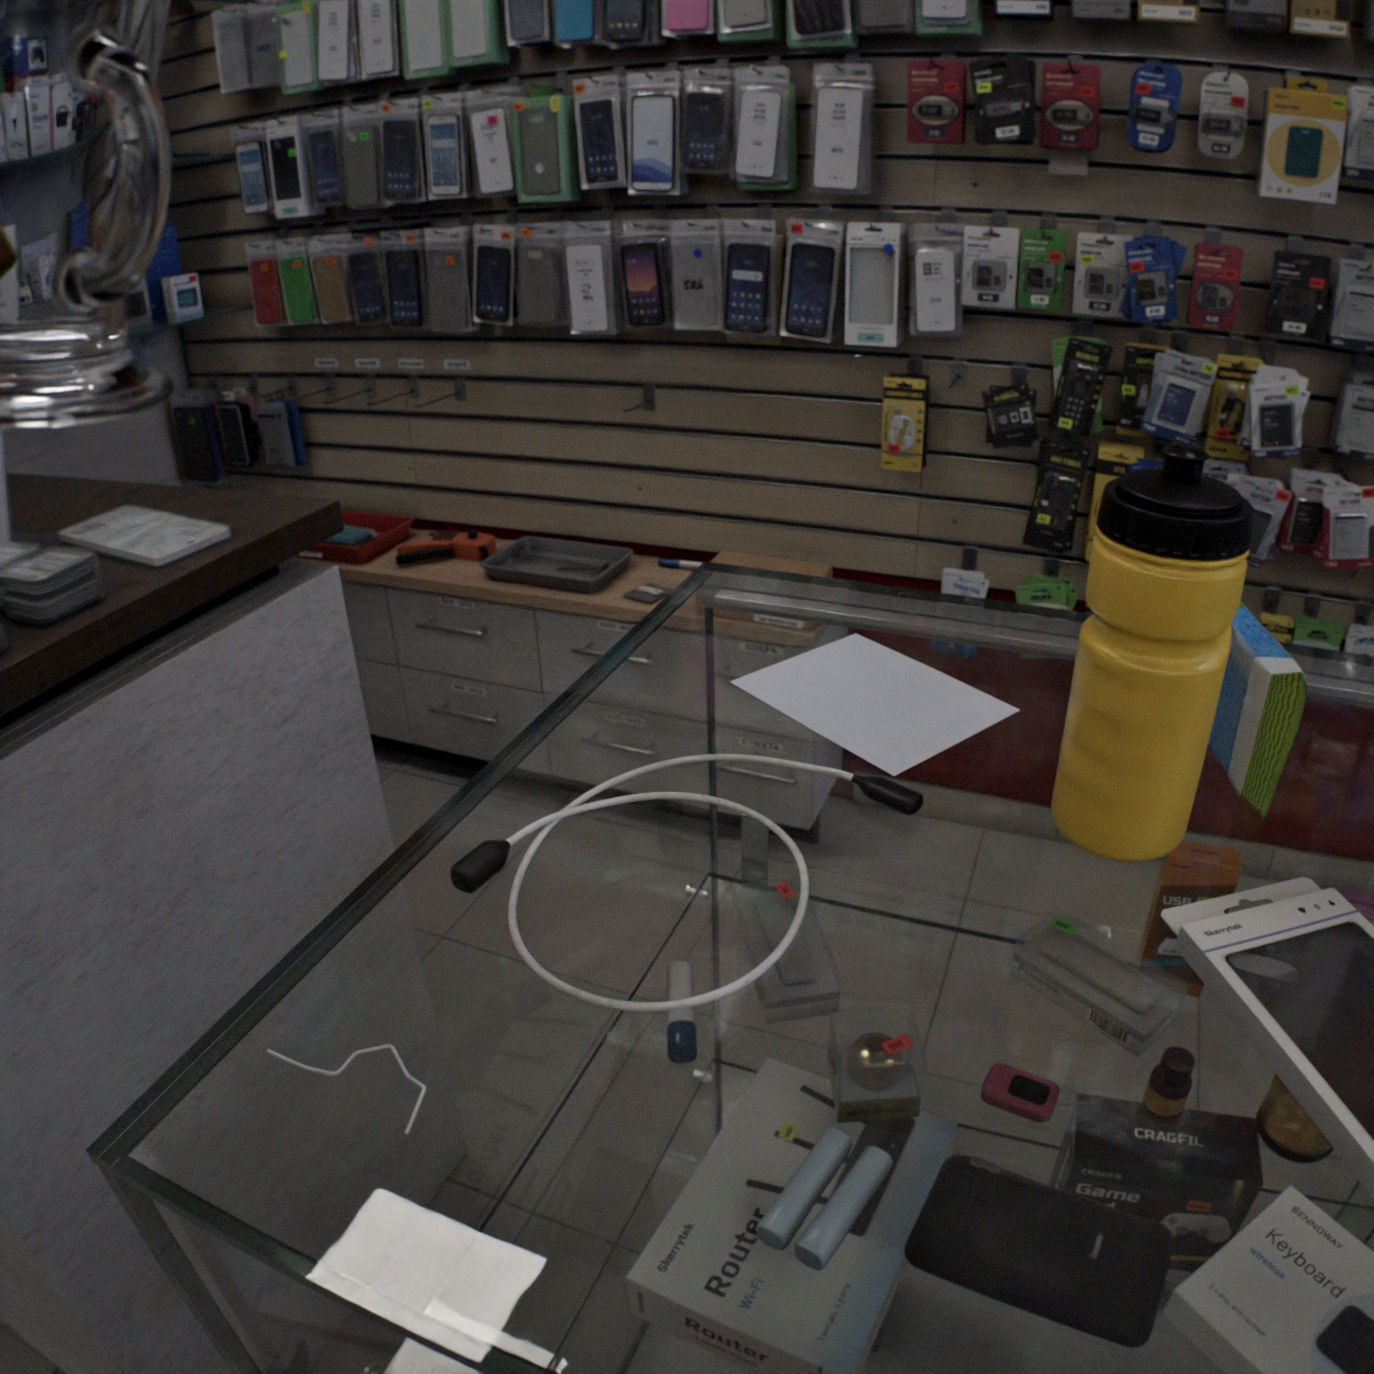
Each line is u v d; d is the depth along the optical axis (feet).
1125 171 4.869
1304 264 4.460
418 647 7.215
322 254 6.602
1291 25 4.021
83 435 7.111
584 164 5.684
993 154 5.088
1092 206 5.017
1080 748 1.590
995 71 4.498
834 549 6.491
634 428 6.670
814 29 4.842
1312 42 4.209
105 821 2.523
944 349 5.672
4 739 2.284
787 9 5.157
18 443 6.584
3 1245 2.497
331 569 3.255
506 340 6.743
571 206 6.112
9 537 2.772
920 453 5.695
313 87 6.073
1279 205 4.637
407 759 7.999
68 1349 2.995
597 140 5.581
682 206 5.905
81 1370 3.140
